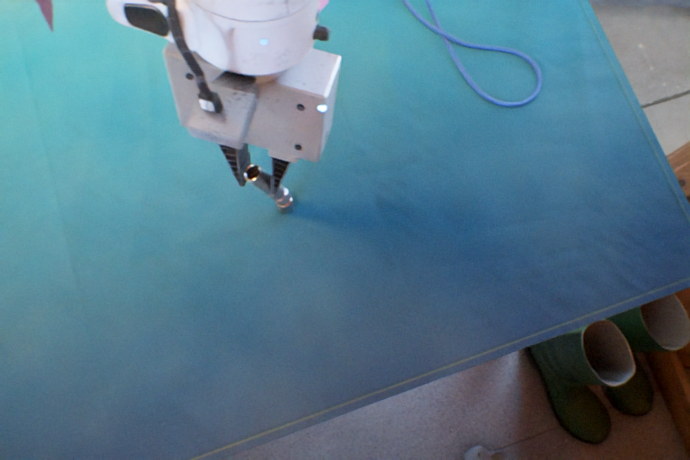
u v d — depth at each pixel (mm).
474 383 1346
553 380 1281
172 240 611
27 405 567
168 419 567
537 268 613
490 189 633
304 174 632
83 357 580
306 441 1306
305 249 612
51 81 652
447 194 631
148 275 601
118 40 666
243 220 618
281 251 611
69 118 641
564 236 622
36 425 563
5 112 641
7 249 604
